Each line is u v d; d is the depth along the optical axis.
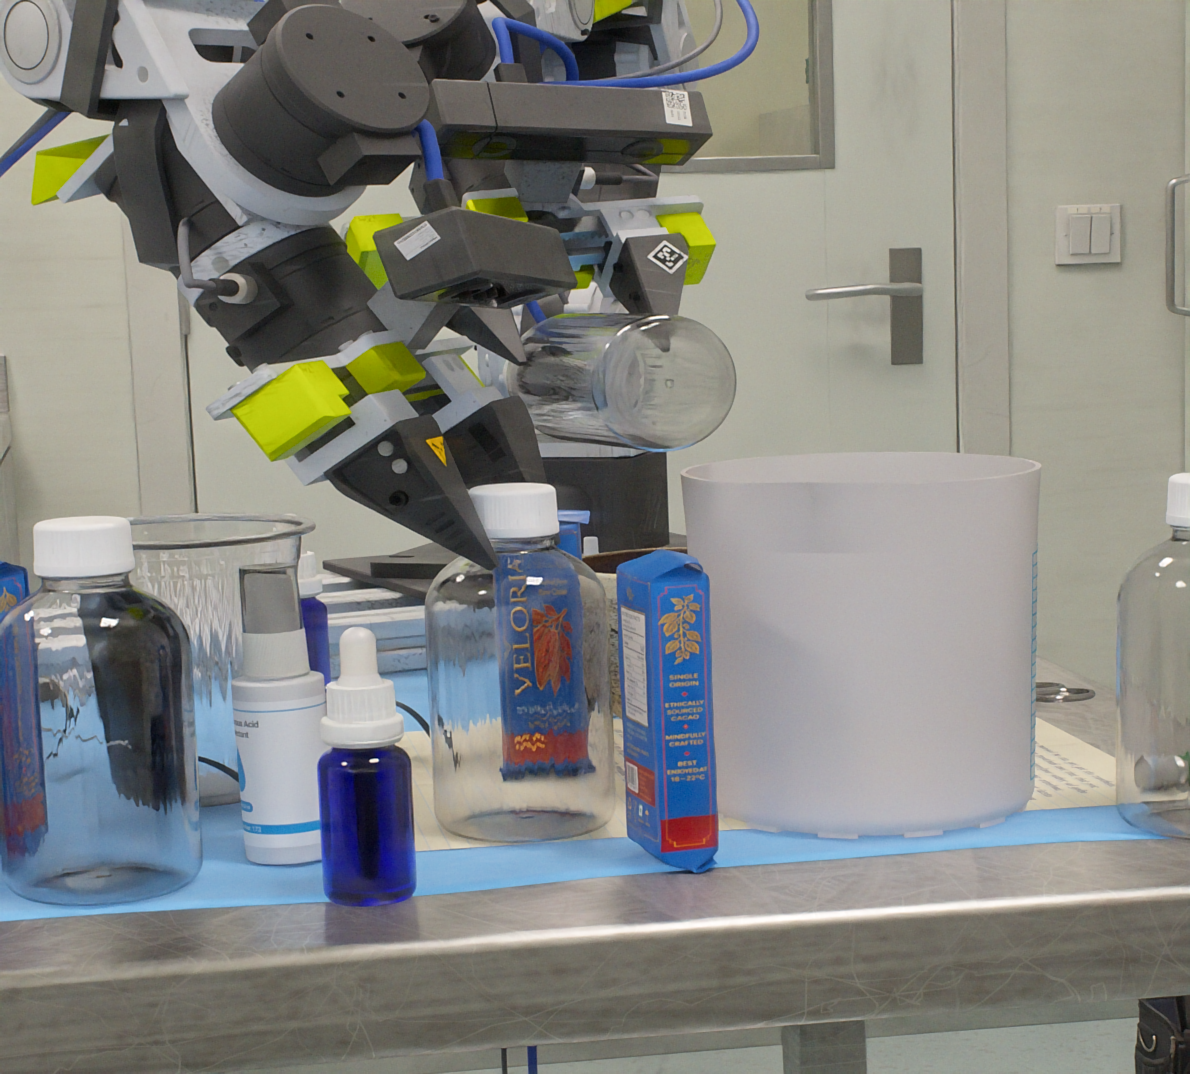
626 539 1.318
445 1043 0.774
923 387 3.400
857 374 3.382
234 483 3.264
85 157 0.910
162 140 0.886
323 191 0.872
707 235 1.163
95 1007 0.754
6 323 3.187
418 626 1.236
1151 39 3.386
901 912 0.794
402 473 0.856
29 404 3.205
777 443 3.377
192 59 0.876
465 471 0.925
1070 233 3.389
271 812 0.858
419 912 0.802
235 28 0.897
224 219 0.884
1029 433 3.431
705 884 0.826
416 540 3.313
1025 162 3.380
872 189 3.352
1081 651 3.486
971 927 0.797
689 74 1.204
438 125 1.071
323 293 0.884
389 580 1.325
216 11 0.896
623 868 0.848
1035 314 3.410
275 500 3.275
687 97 1.125
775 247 3.341
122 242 3.198
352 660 0.804
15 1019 0.751
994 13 3.338
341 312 0.883
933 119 3.353
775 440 3.376
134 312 3.205
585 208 1.149
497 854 0.871
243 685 0.857
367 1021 0.769
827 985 0.792
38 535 0.820
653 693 0.830
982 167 3.363
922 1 3.329
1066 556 3.464
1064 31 3.364
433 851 0.878
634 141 1.112
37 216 3.176
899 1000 0.796
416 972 0.769
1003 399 3.411
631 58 1.376
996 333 3.397
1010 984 0.802
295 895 0.825
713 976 0.785
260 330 0.885
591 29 1.354
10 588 0.882
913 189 3.361
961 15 3.331
